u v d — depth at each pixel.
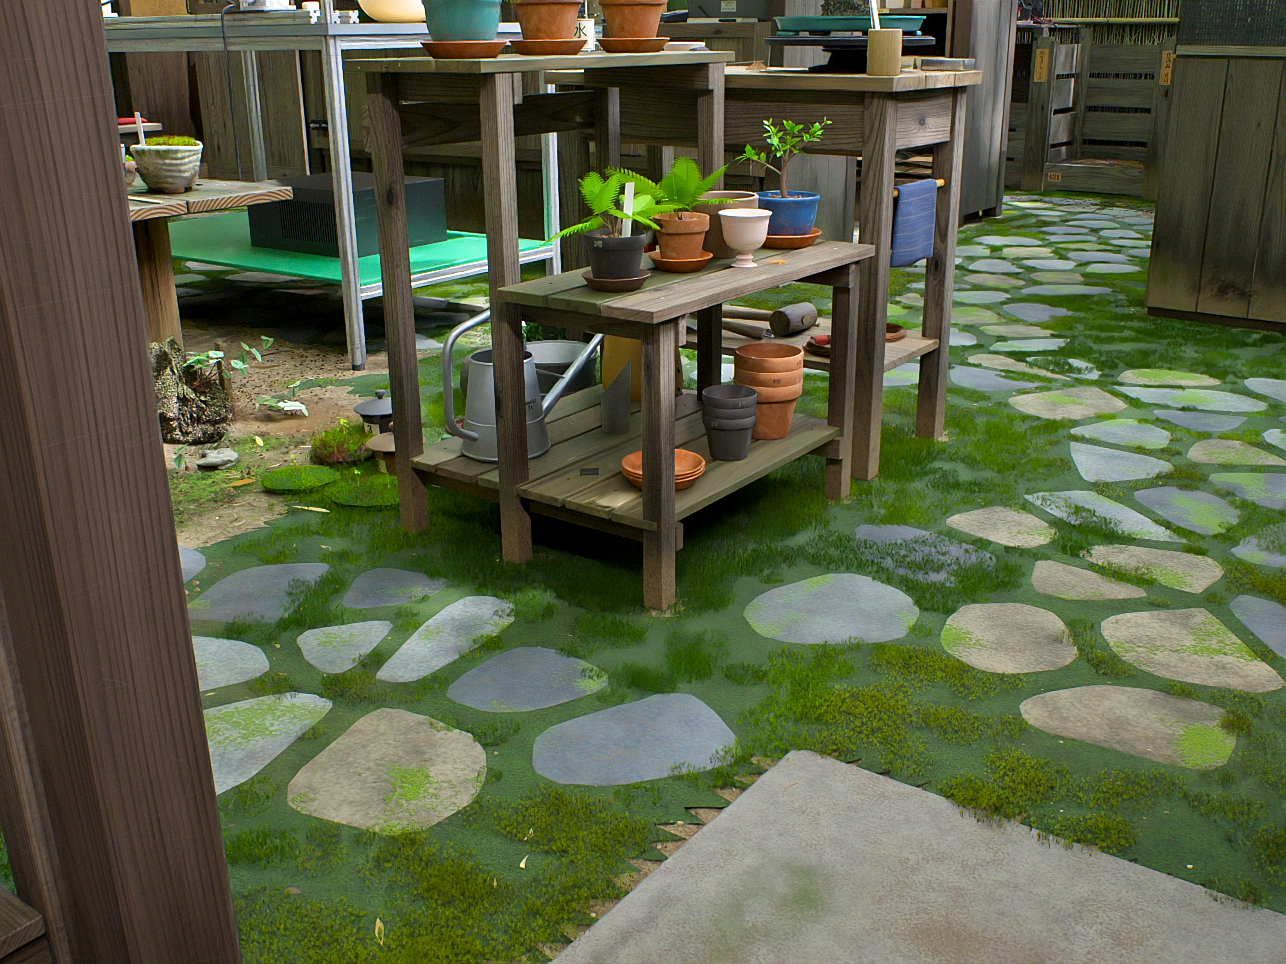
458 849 1.320
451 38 1.845
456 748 1.517
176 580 0.776
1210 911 1.223
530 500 2.022
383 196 1.974
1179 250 3.639
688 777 1.457
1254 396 2.916
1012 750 1.503
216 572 2.020
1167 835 1.340
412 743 1.528
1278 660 1.707
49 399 0.685
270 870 1.298
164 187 2.654
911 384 3.034
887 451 2.549
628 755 1.500
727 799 1.419
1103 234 5.235
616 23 2.186
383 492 2.294
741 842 1.340
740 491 2.334
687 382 3.083
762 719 1.578
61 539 0.707
